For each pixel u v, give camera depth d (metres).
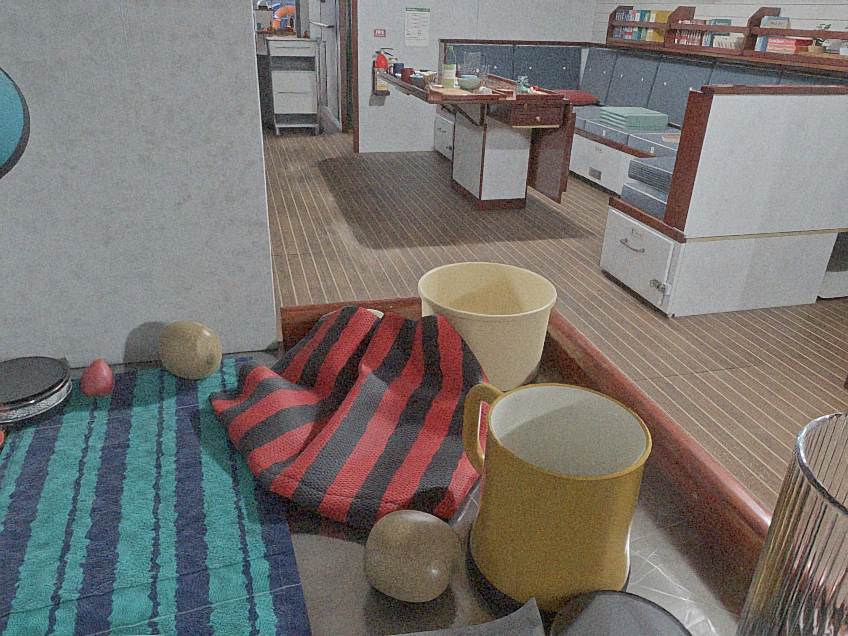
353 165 5.258
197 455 0.431
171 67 0.458
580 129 4.901
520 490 0.303
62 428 0.453
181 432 0.453
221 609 0.322
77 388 0.500
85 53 0.440
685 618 0.331
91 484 0.402
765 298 2.894
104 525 0.371
